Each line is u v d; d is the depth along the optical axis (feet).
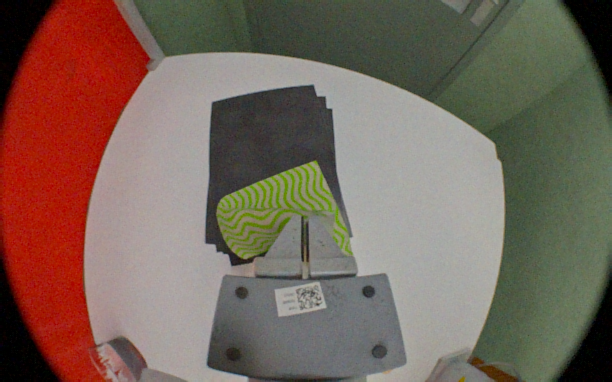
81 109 0.476
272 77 1.025
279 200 0.703
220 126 0.763
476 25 0.861
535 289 0.713
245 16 1.885
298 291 0.249
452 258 0.841
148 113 0.923
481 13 0.673
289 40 2.215
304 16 1.742
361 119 0.991
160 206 0.799
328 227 0.544
